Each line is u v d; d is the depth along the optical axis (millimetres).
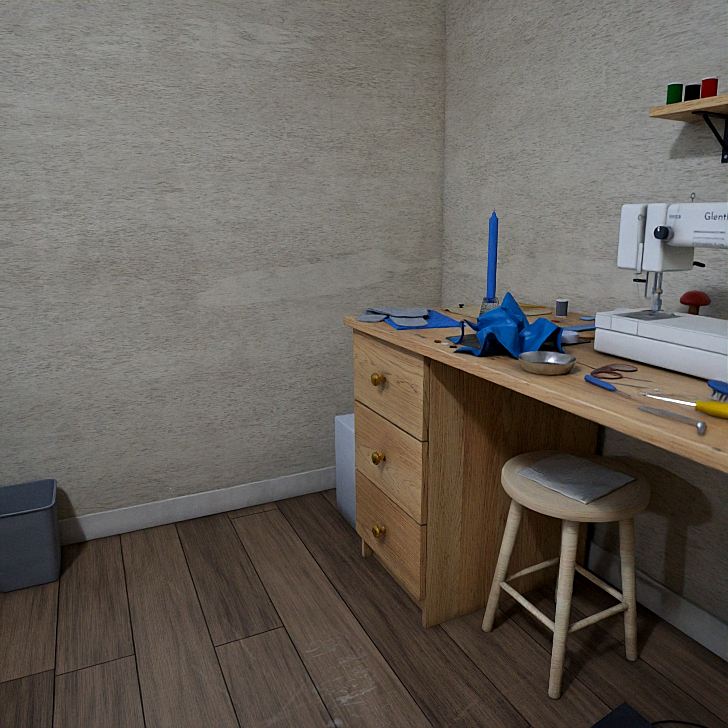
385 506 1532
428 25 1990
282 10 1770
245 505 2077
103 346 1762
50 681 1268
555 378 948
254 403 2019
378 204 2058
